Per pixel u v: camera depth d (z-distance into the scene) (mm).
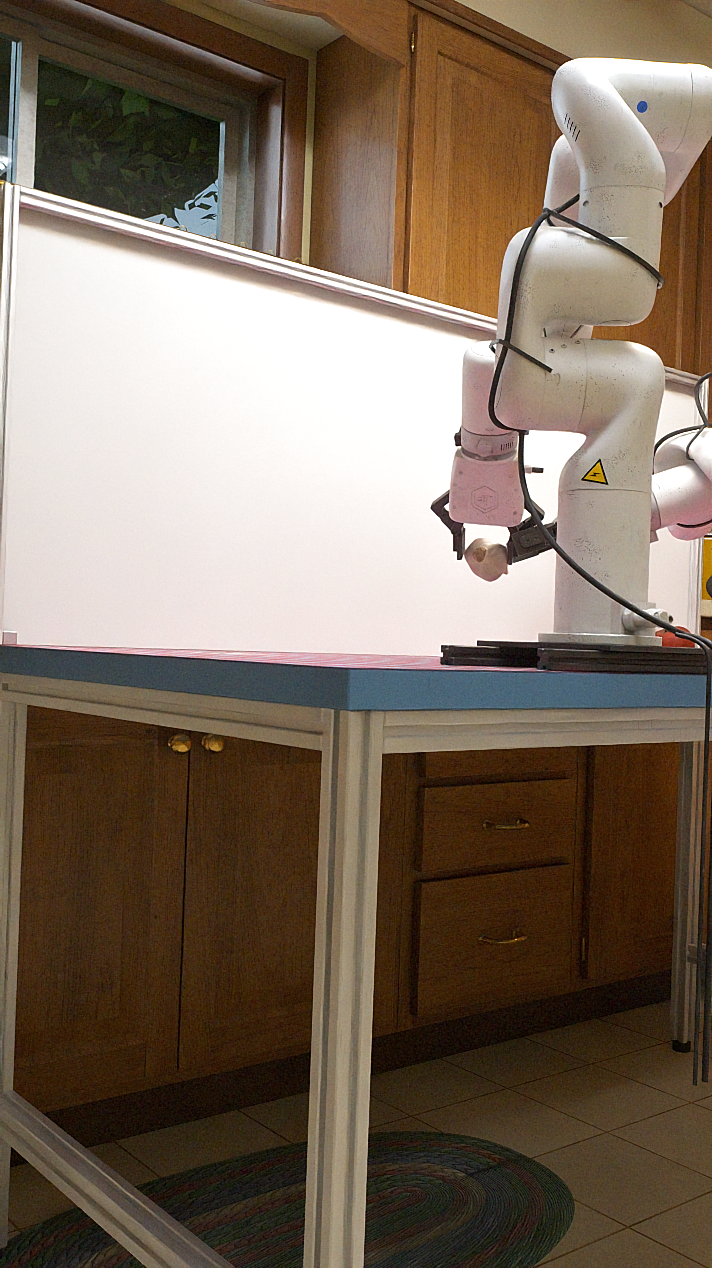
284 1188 1704
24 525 1535
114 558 1615
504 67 2624
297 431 1802
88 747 1725
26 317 1532
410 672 954
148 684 1160
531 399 1189
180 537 1679
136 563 1636
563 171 1330
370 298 1877
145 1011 1782
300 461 1807
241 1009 1895
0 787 1474
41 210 1534
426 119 2485
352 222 2576
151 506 1649
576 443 2198
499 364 1189
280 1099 2052
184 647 1686
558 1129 1966
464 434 1557
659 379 1196
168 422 1664
